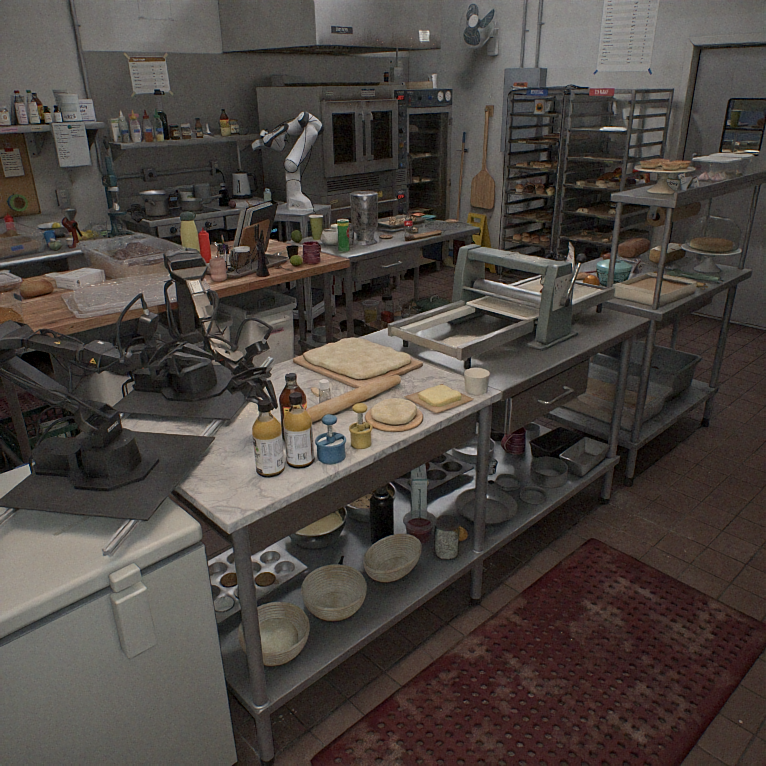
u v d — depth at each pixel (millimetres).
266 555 2386
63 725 1467
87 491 1581
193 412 1956
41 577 1397
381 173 5777
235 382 1668
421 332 2637
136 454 1663
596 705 2095
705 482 3272
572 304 2623
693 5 4893
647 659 2259
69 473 1638
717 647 2303
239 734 2035
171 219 4974
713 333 5183
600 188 5079
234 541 1602
